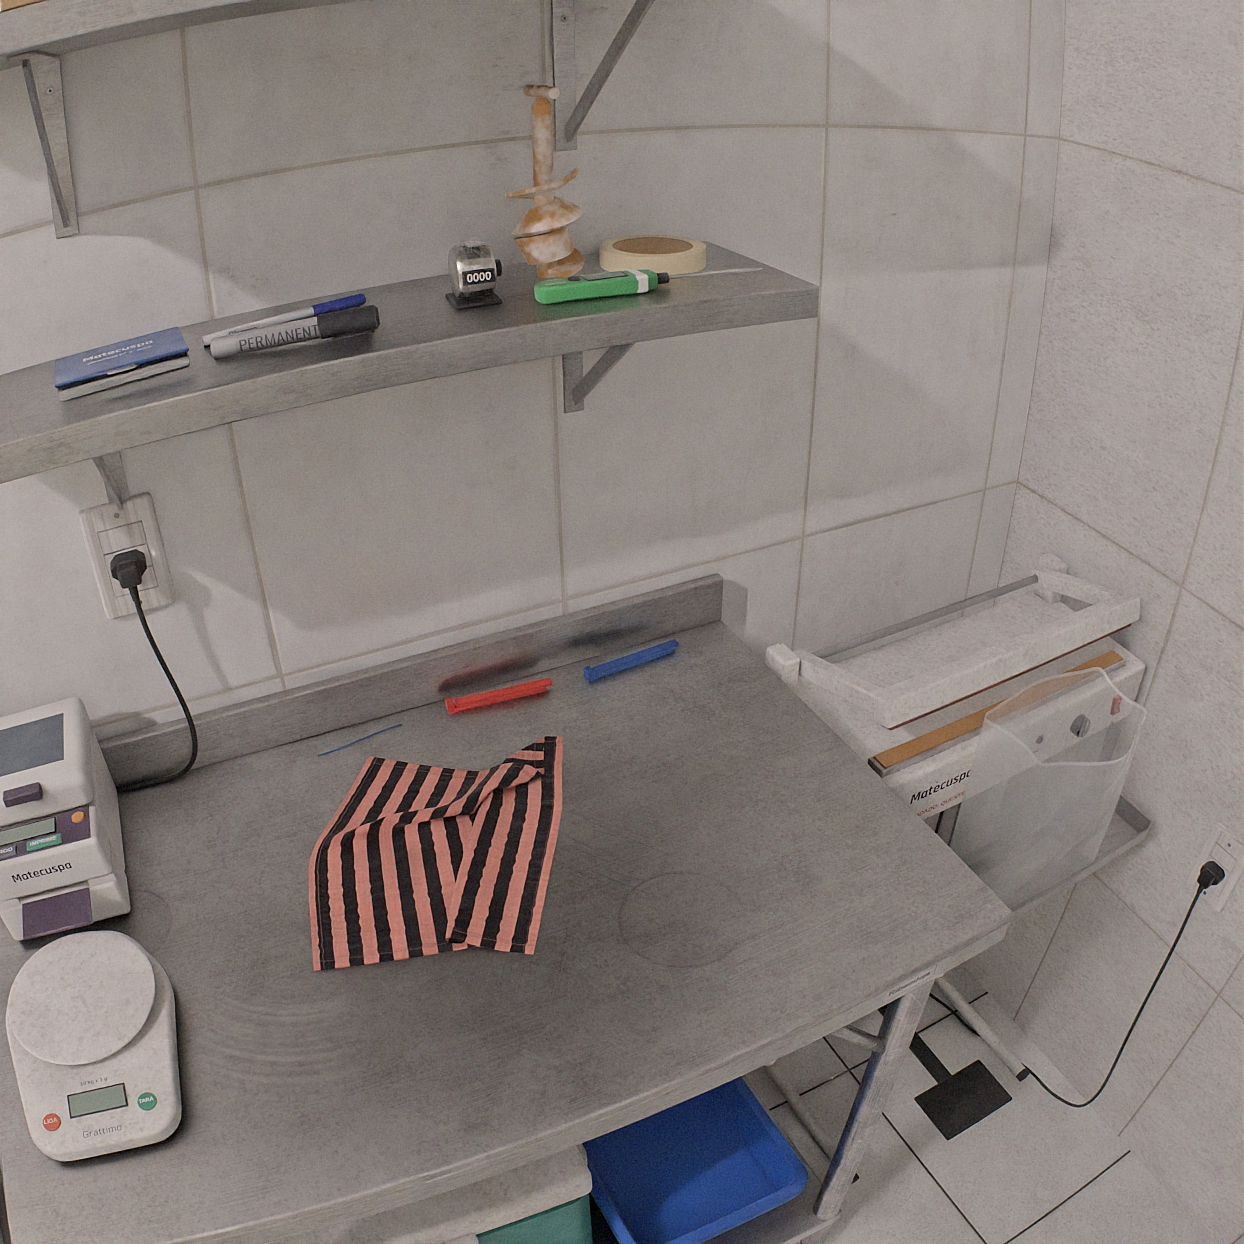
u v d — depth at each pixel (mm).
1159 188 1020
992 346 1265
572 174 825
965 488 1373
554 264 882
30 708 927
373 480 988
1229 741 1133
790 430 1186
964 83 1041
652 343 1049
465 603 1107
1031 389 1339
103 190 732
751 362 1114
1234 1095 1167
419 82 809
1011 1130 1480
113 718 978
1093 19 1006
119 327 799
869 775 1006
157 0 492
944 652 1266
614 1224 1175
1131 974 1370
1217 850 1168
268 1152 652
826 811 965
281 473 941
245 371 704
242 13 643
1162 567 1192
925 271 1156
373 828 932
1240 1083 1156
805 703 1108
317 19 739
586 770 1025
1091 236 1149
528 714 1102
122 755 974
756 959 817
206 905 863
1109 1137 1432
